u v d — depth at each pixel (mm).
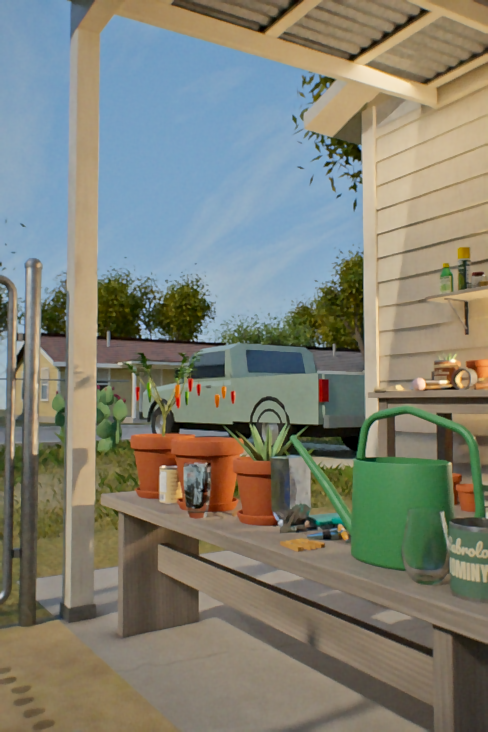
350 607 2444
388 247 3913
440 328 3571
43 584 2761
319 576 1280
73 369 2339
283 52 2997
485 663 1074
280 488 1587
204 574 1944
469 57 3293
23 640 2105
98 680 1801
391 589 1120
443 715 1040
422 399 2968
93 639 2118
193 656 1975
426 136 3688
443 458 3367
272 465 1610
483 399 2695
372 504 1278
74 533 2311
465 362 3422
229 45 2857
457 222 3493
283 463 1585
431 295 3366
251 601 1731
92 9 2308
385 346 3909
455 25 2995
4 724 1555
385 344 3911
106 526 4102
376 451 3913
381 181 3977
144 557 2188
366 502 1291
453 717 1027
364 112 4092
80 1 2393
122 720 1574
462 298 3343
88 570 2332
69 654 1987
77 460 2330
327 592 2638
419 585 1134
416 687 1251
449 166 3552
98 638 2127
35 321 2299
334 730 1528
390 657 1310
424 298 3662
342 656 1428
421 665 1243
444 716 1039
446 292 3382
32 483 2265
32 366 2286
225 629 2209
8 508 2231
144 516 1971
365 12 2865
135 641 2100
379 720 1576
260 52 2928
